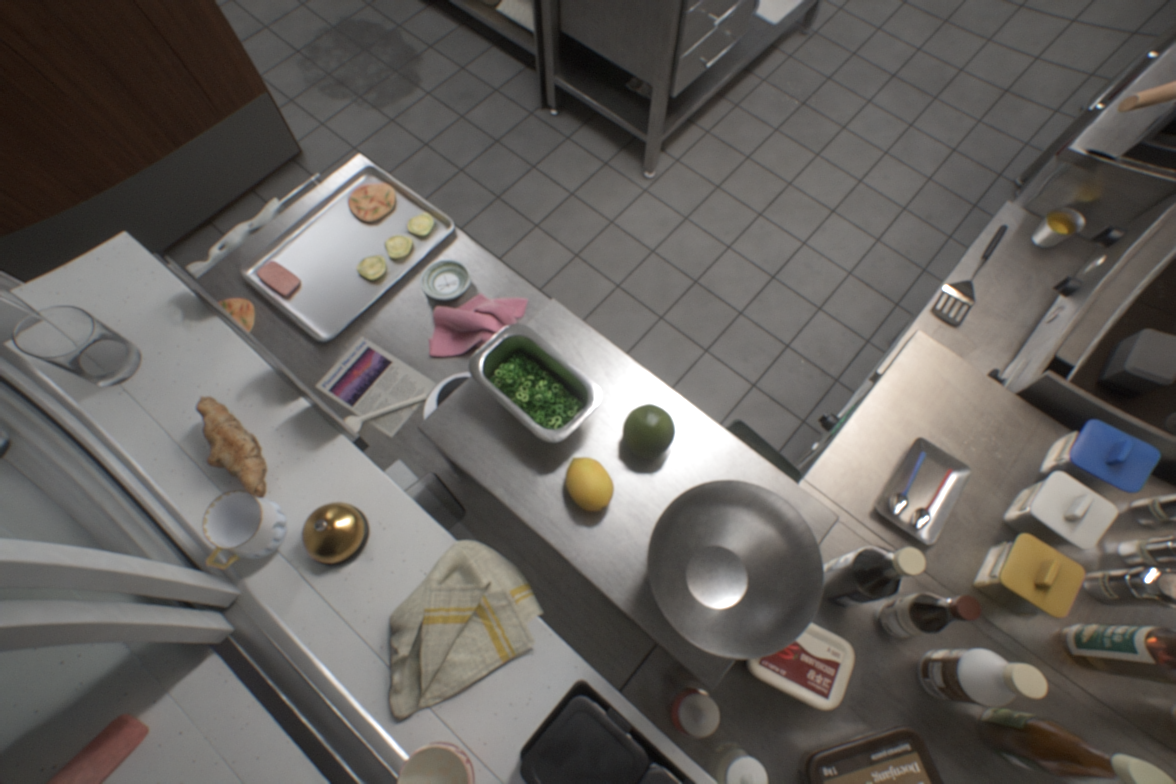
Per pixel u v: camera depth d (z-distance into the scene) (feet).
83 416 2.971
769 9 8.135
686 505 2.533
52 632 1.804
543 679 2.575
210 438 2.778
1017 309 4.684
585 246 7.507
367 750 2.458
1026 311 4.678
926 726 3.055
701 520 2.604
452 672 2.533
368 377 3.722
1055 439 3.628
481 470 2.769
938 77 8.633
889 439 3.616
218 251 4.132
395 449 3.559
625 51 6.786
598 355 2.990
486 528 3.396
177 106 6.490
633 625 3.218
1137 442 3.317
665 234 7.585
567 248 7.493
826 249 7.529
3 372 2.922
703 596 2.575
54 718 2.522
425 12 9.014
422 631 2.534
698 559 2.631
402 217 4.160
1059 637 3.222
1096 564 3.364
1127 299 4.042
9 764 2.482
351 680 2.564
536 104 8.353
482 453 2.798
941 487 3.473
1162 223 4.173
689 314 7.172
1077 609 3.275
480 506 3.441
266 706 2.516
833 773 2.688
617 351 2.999
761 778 2.491
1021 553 3.089
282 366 3.153
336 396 3.674
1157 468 3.591
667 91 6.729
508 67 8.609
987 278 4.785
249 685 2.542
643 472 2.774
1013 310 4.680
